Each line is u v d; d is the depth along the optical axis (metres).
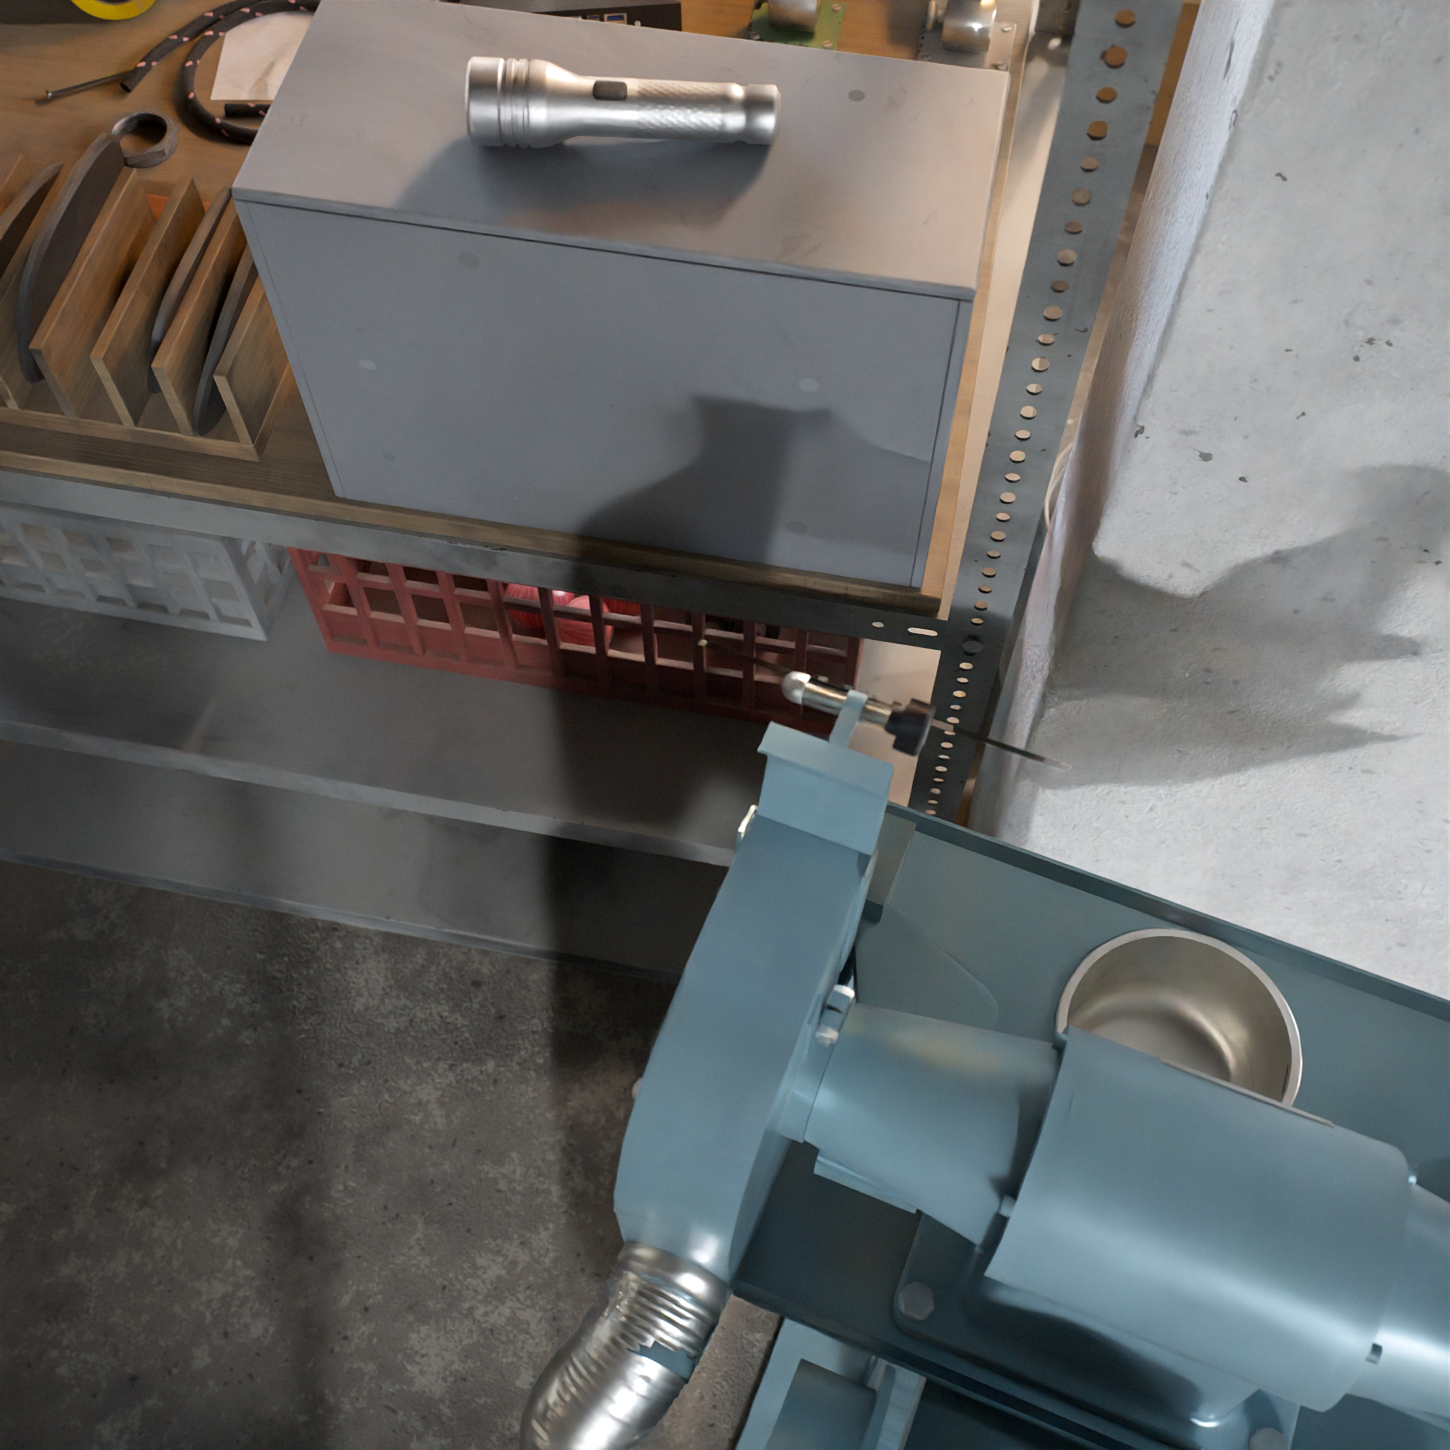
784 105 0.897
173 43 1.316
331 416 1.026
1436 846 1.381
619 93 0.851
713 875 1.812
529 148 0.882
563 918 1.788
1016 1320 0.878
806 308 0.862
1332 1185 0.733
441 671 1.547
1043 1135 0.744
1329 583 1.102
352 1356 1.681
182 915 1.922
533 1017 1.858
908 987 0.890
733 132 0.864
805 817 0.764
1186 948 1.059
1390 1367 0.726
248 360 1.072
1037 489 0.935
